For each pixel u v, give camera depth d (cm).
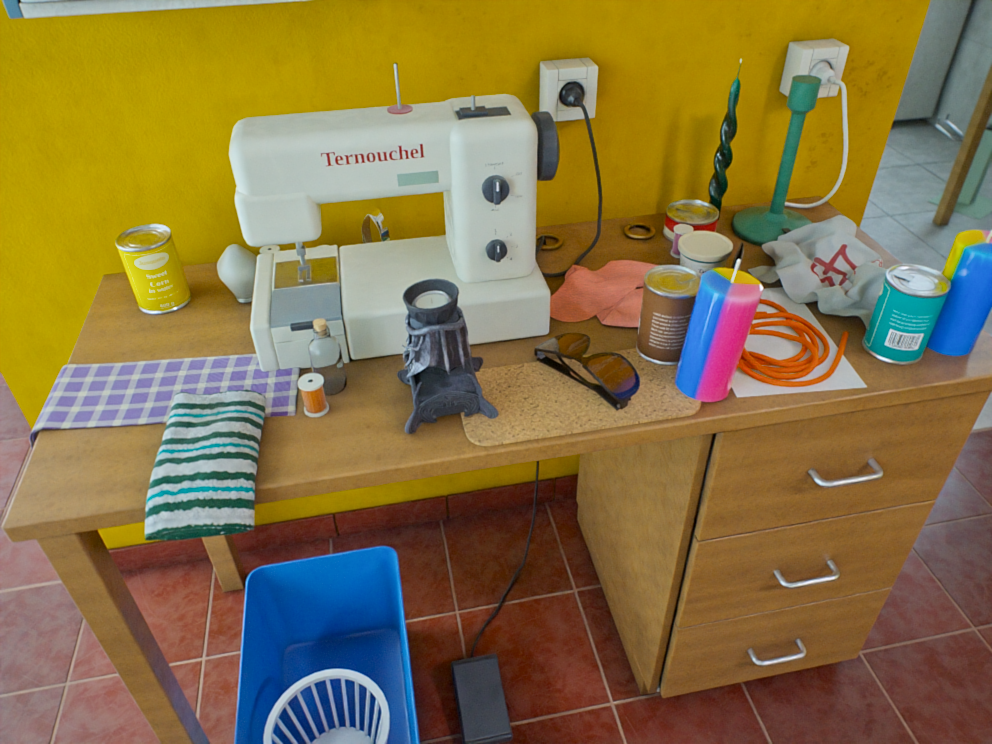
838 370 98.2
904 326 95.6
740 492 104.0
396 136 89.0
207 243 125.6
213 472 81.5
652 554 125.1
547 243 125.6
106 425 91.7
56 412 93.4
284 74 112.0
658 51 121.0
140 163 115.7
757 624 126.9
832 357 100.4
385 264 106.3
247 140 86.8
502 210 95.6
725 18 119.9
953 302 96.5
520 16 113.6
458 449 87.9
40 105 108.1
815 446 101.1
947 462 109.4
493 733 134.9
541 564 167.3
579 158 129.6
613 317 106.3
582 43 117.9
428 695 144.0
